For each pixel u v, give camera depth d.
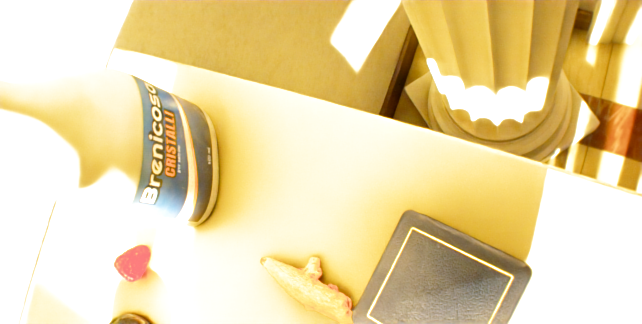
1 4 0.291
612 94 0.889
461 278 0.175
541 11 0.415
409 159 0.247
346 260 0.249
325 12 0.691
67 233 0.344
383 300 0.186
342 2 0.728
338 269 0.250
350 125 0.265
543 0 0.396
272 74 0.618
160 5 0.420
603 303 0.192
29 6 0.310
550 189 0.213
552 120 0.792
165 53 0.444
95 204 0.214
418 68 1.087
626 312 0.186
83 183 0.205
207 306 0.279
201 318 0.279
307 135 0.275
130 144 0.222
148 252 0.297
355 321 0.189
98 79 0.220
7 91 0.175
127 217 0.236
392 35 0.962
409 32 1.035
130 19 0.395
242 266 0.275
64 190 0.205
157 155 0.238
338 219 0.256
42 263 0.351
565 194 0.210
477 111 0.706
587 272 0.198
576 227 0.205
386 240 0.243
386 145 0.254
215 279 0.280
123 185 0.218
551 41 0.477
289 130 0.281
